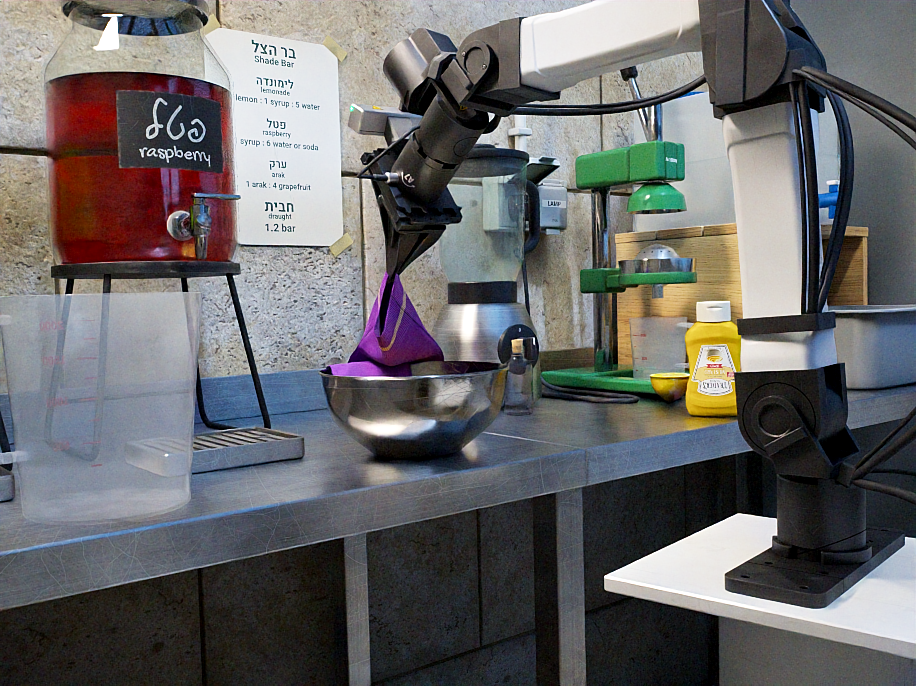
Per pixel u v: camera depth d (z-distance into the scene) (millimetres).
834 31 1794
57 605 1145
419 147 887
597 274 1526
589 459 953
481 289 1299
